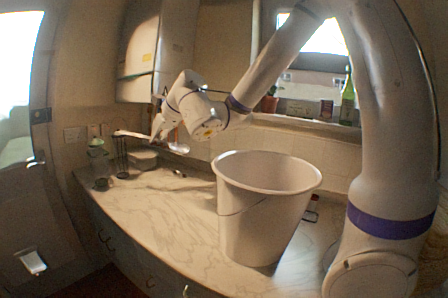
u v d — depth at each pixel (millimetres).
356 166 612
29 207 460
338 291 133
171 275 427
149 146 1212
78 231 771
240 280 329
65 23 477
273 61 395
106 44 796
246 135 849
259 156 537
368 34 115
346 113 637
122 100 842
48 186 604
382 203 118
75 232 757
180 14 714
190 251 417
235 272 355
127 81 794
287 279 321
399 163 111
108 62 857
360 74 150
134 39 723
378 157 138
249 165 540
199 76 539
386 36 96
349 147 619
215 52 845
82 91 750
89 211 794
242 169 535
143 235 447
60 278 531
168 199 673
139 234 447
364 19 110
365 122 160
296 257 395
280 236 332
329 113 681
